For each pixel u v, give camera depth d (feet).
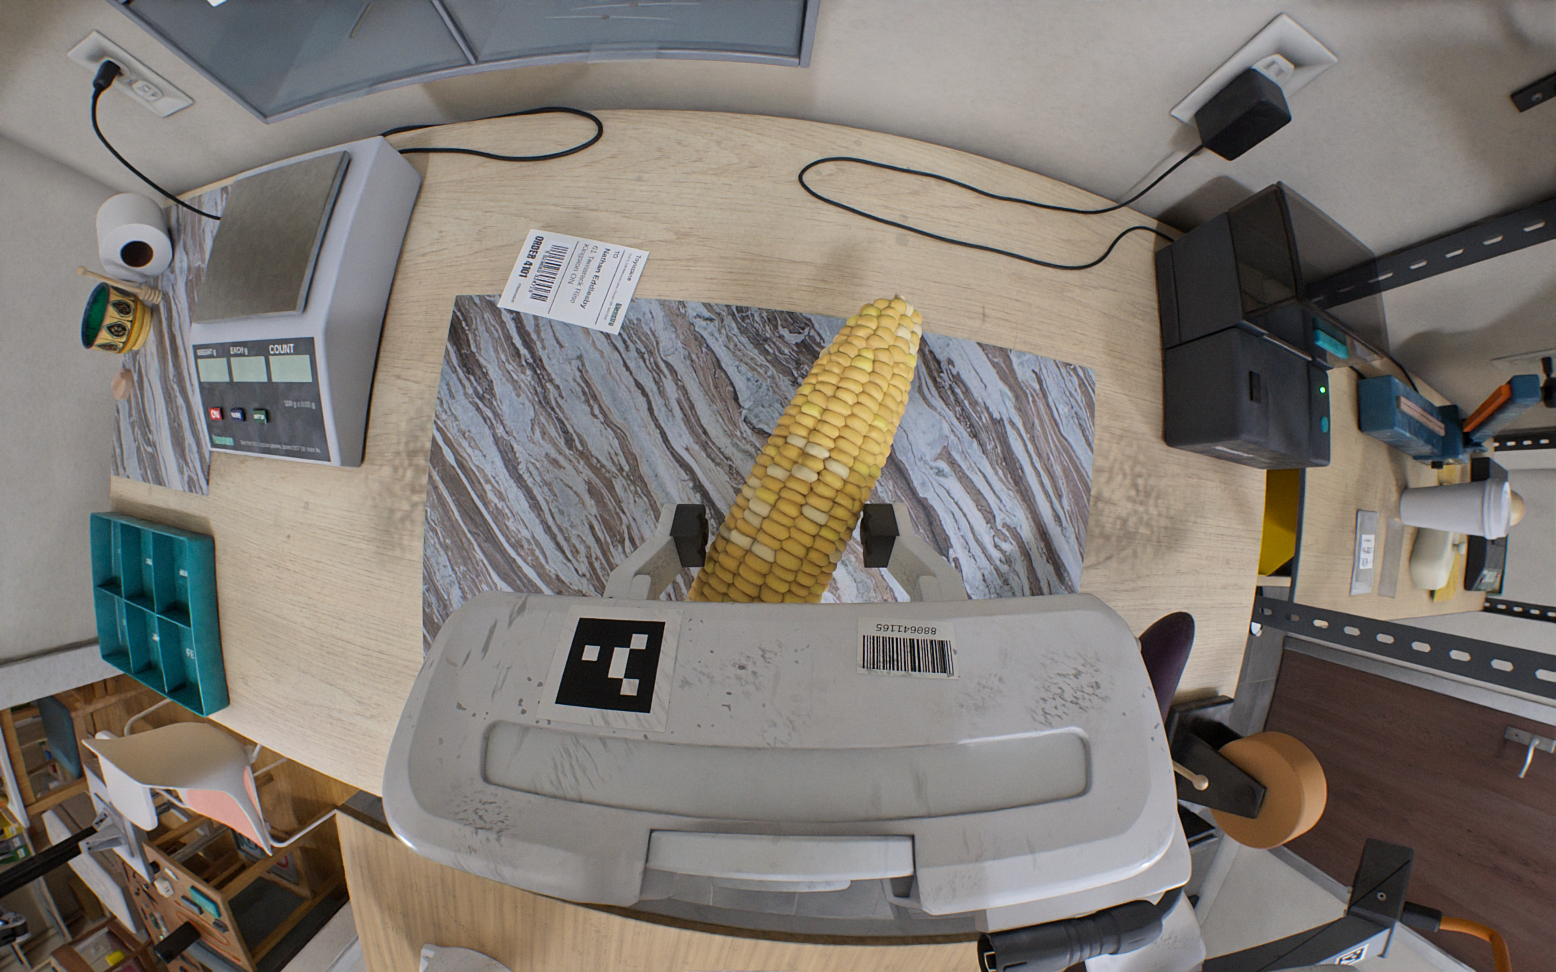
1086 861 0.203
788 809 0.261
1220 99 0.602
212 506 1.039
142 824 1.804
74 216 0.706
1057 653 0.314
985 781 0.260
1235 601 1.128
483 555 1.066
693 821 0.251
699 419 1.076
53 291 0.709
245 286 0.787
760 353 1.079
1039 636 0.326
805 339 1.081
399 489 1.061
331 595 1.056
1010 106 0.906
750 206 1.079
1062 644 0.319
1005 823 0.231
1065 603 0.347
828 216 1.084
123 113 0.558
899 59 0.843
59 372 0.806
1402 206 0.555
